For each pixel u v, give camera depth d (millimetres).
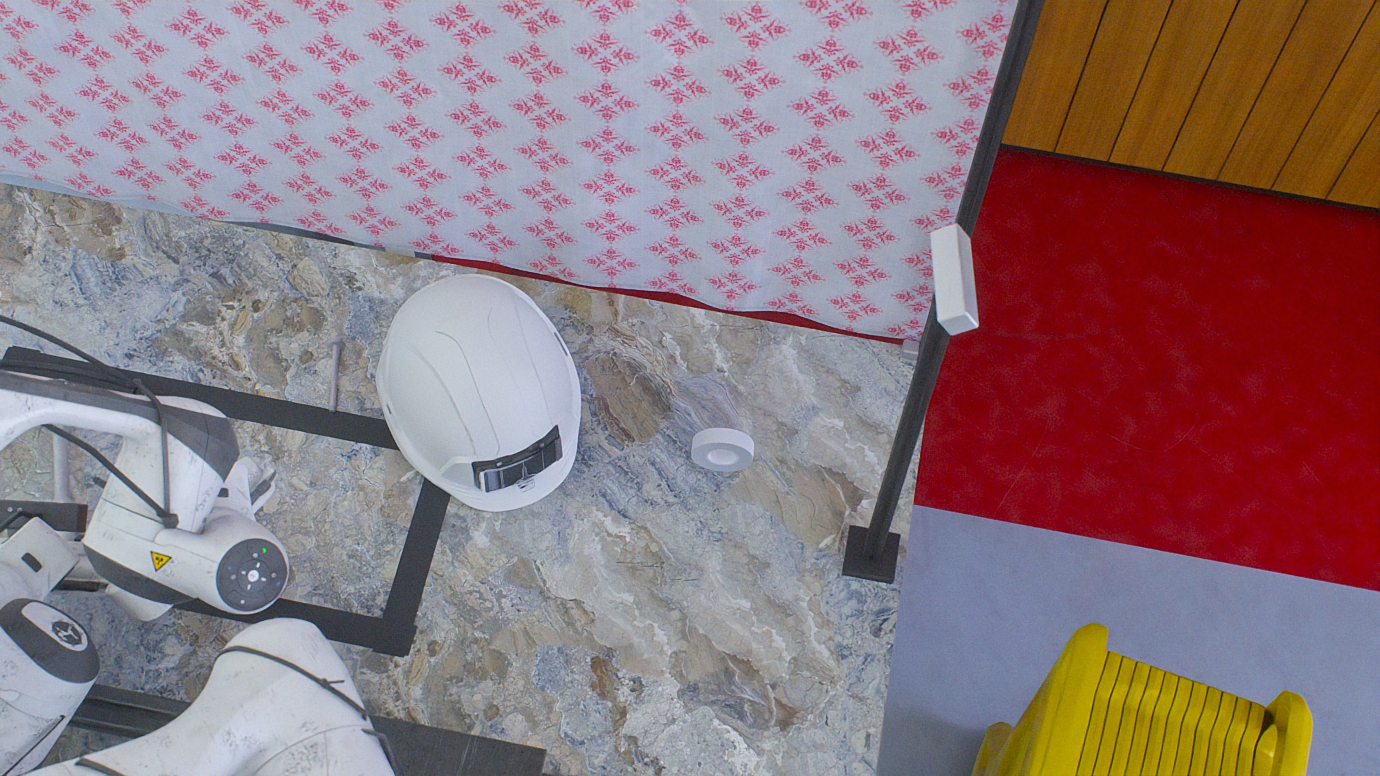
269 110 1851
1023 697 2537
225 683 1309
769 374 1976
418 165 1883
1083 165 3047
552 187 1869
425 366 1778
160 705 1707
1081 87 2834
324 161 1911
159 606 1647
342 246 2044
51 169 2045
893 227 1812
